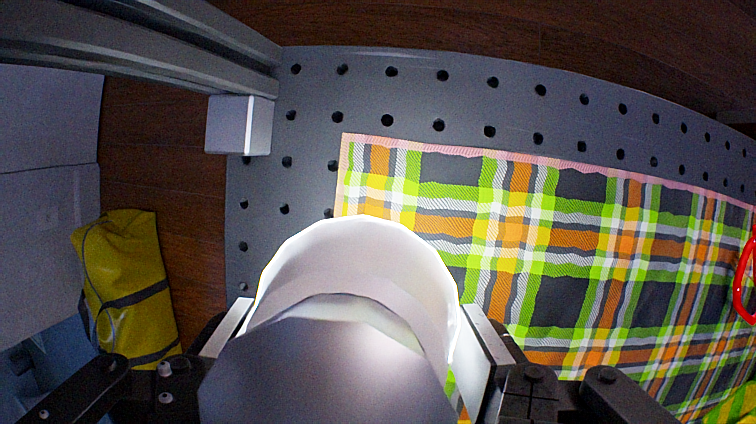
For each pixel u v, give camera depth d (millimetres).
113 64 87
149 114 1166
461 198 174
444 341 52
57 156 1000
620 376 61
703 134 140
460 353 99
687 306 156
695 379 159
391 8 968
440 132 172
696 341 156
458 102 168
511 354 85
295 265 65
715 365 153
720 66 744
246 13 1044
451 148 171
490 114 166
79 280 1176
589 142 159
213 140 164
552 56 906
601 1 834
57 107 946
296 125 184
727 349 149
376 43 993
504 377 75
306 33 1023
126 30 72
